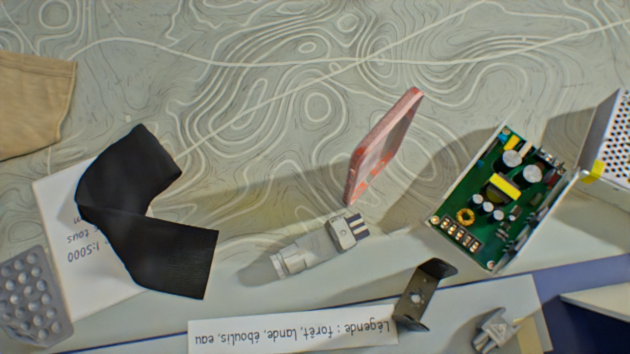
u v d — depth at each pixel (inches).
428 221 18.76
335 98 20.62
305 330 17.91
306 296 18.32
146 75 21.08
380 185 19.50
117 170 19.62
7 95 20.37
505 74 20.81
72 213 19.37
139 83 20.98
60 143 20.25
